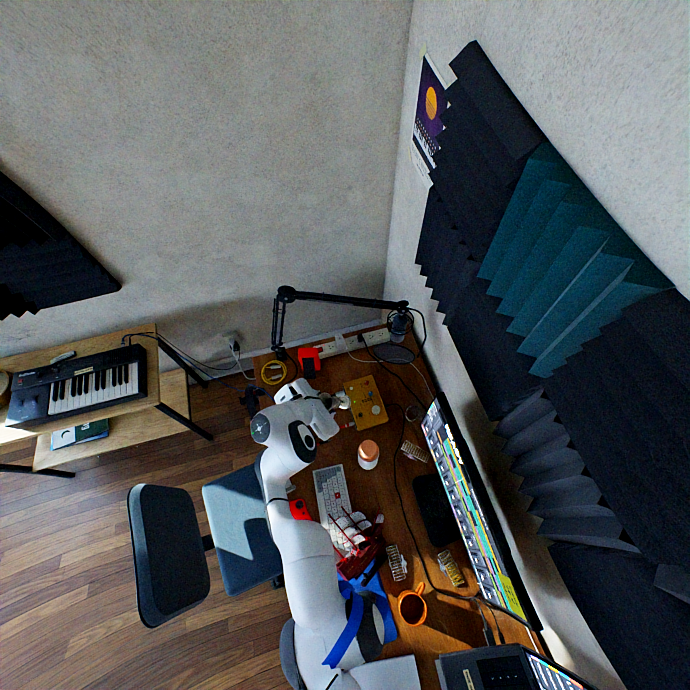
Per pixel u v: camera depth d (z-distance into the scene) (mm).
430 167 1060
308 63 988
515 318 744
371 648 713
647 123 471
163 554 1166
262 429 896
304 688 716
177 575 1188
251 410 1526
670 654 659
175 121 1026
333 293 1920
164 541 1198
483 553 964
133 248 1357
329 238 1569
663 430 504
